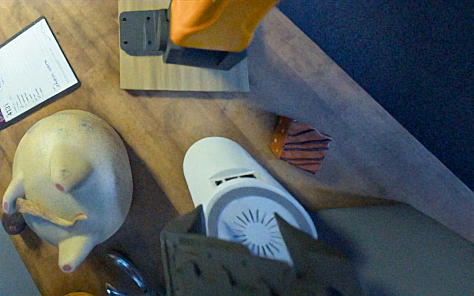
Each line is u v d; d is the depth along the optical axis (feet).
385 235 0.656
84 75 1.246
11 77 1.385
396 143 0.773
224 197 0.652
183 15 0.534
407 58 2.490
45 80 1.305
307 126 0.816
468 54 2.297
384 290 0.529
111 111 1.172
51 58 1.311
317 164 0.785
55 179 0.758
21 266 1.456
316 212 0.814
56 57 1.301
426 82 2.399
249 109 0.964
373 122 0.806
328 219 0.771
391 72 2.529
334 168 0.828
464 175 2.179
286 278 0.317
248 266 0.348
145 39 1.080
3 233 1.531
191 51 0.624
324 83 0.880
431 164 0.729
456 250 0.560
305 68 0.911
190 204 0.987
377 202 0.767
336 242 0.684
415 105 2.408
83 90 1.237
